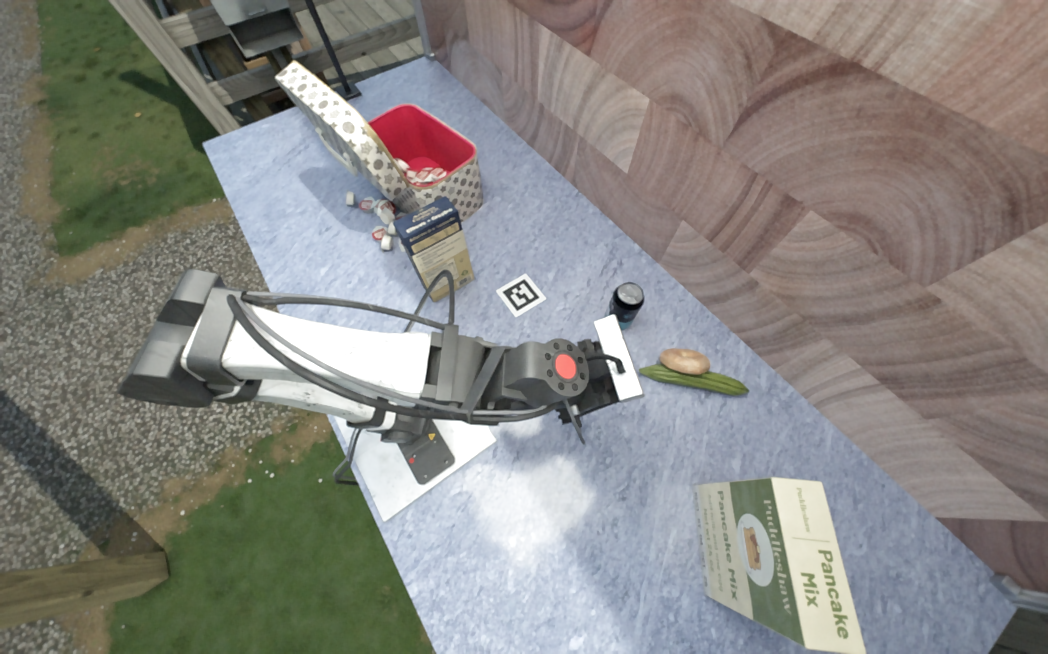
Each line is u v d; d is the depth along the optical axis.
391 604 1.114
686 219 0.669
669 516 0.581
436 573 0.553
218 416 1.384
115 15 2.819
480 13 0.853
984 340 0.406
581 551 0.562
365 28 2.653
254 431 1.356
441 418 0.296
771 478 0.404
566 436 0.640
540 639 0.515
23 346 1.535
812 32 0.388
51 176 2.004
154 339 0.314
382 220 0.846
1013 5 0.283
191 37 1.413
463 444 0.626
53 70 2.487
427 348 0.348
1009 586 0.518
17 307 1.624
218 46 1.548
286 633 1.087
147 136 2.149
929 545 0.557
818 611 0.350
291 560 1.171
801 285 0.551
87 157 2.074
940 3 0.310
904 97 0.357
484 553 0.563
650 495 0.595
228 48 1.570
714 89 0.503
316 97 0.582
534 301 0.765
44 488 1.281
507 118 1.006
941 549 0.554
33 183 1.982
